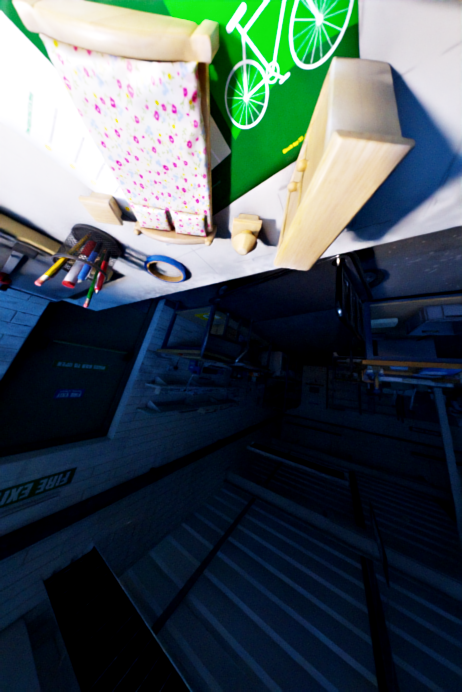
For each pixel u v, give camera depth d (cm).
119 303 69.3
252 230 24.7
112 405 174.9
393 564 198.8
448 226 23.1
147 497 192.0
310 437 589.7
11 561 111.9
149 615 145.8
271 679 120.5
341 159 8.8
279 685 118.5
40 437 134.4
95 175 22.1
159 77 12.2
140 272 44.1
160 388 180.6
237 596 163.7
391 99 10.4
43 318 133.1
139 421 184.3
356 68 11.5
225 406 278.8
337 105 9.8
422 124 14.8
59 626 79.4
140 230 25.7
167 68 11.8
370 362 119.9
